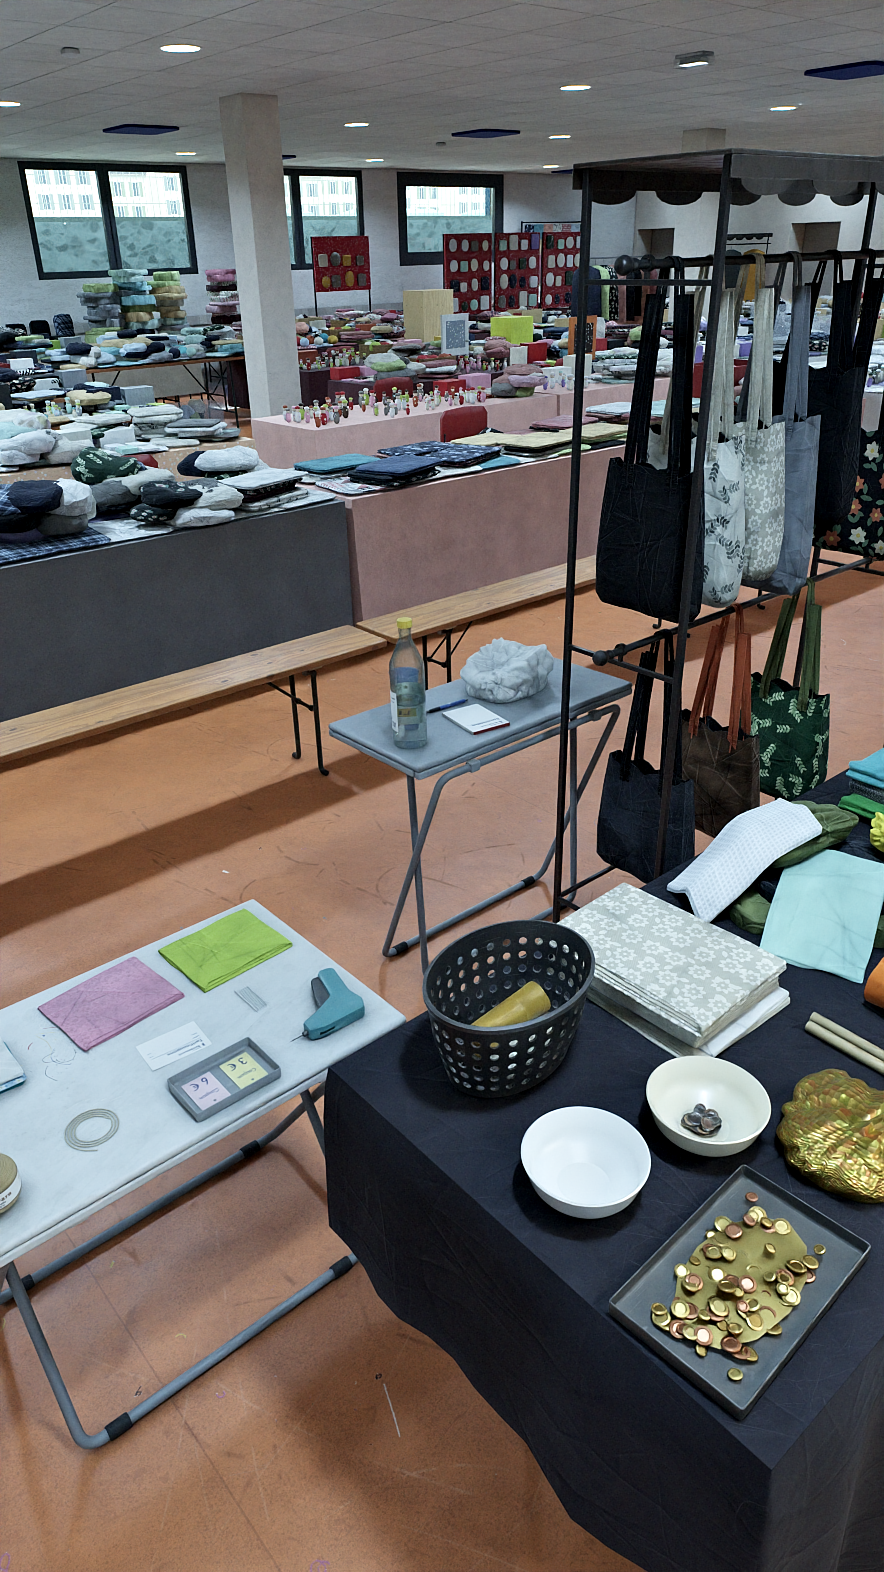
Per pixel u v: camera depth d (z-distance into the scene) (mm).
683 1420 999
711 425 1987
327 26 5838
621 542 2104
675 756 2329
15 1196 1395
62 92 7887
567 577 2182
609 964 1481
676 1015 1391
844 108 10175
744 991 1421
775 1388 996
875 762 1955
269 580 4456
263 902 3126
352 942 2934
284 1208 2122
